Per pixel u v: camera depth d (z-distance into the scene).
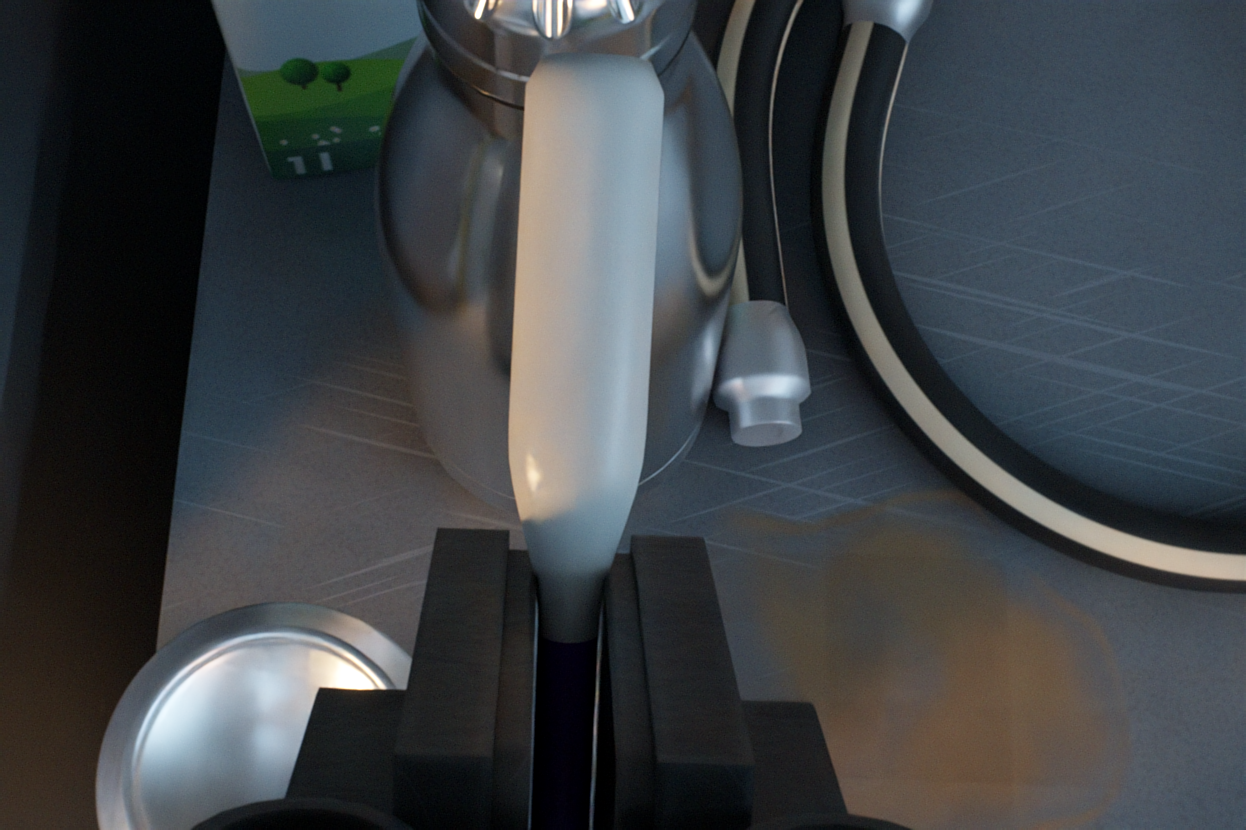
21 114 0.531
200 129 0.765
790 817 0.100
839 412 0.497
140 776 0.310
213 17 0.781
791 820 0.100
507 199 0.331
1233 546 0.469
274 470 0.488
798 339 0.482
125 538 0.670
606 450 0.124
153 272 0.695
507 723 0.107
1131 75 0.531
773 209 0.497
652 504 0.488
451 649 0.113
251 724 0.319
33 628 0.563
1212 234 0.516
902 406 0.481
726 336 0.480
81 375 0.604
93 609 0.631
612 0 0.281
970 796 0.465
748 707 0.127
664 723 0.104
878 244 0.493
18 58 0.526
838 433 0.495
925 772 0.466
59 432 0.582
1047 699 0.473
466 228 0.341
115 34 0.628
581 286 0.123
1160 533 0.469
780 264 0.492
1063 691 0.474
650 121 0.124
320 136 0.492
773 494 0.489
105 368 0.633
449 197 0.339
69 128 0.579
